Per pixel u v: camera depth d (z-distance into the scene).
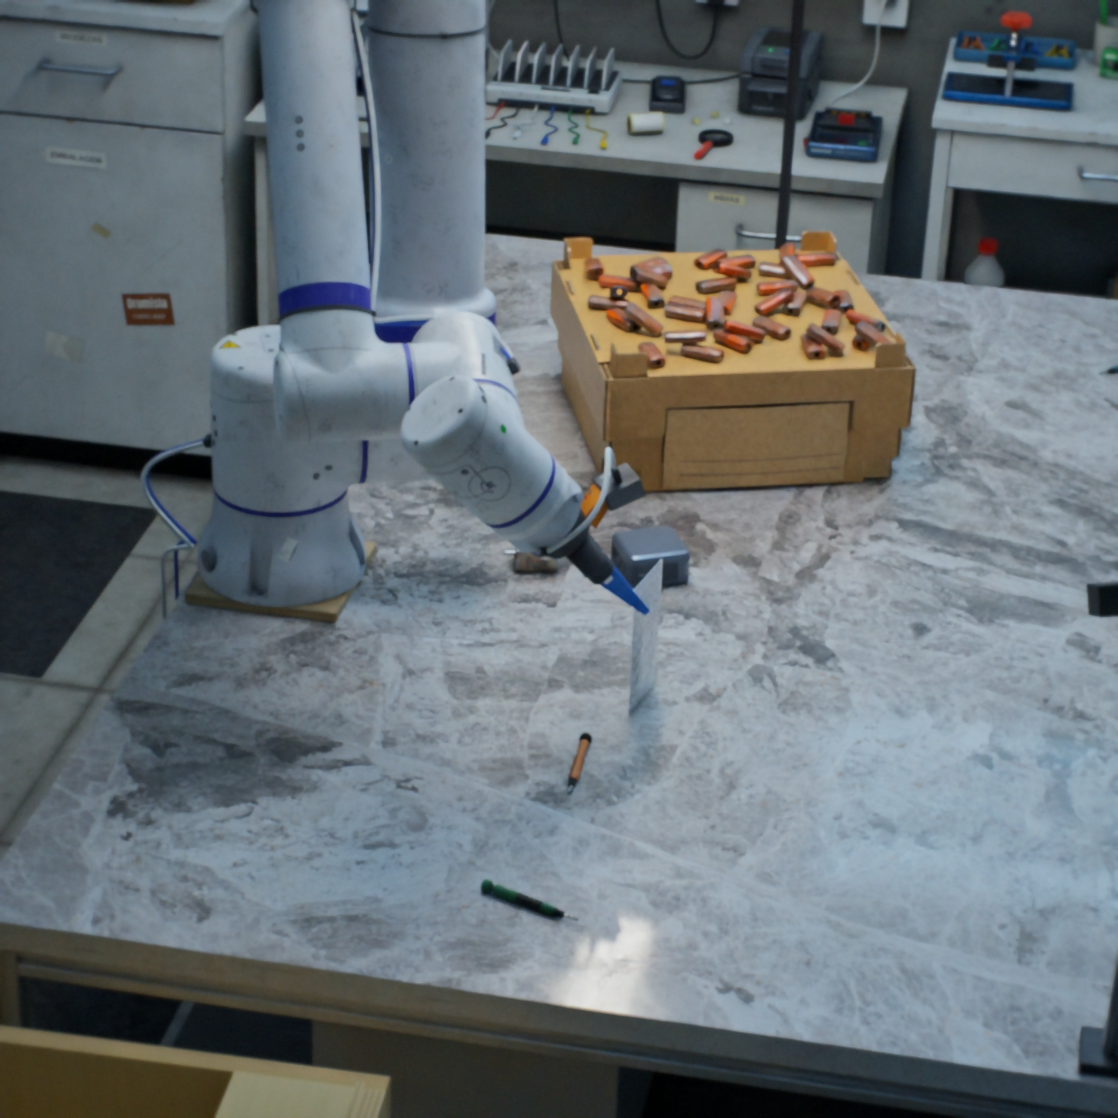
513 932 2.739
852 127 4.675
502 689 3.147
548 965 2.693
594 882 2.819
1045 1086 2.577
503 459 2.844
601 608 3.320
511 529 2.901
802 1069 2.634
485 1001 2.656
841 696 3.160
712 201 4.621
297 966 2.680
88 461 5.210
